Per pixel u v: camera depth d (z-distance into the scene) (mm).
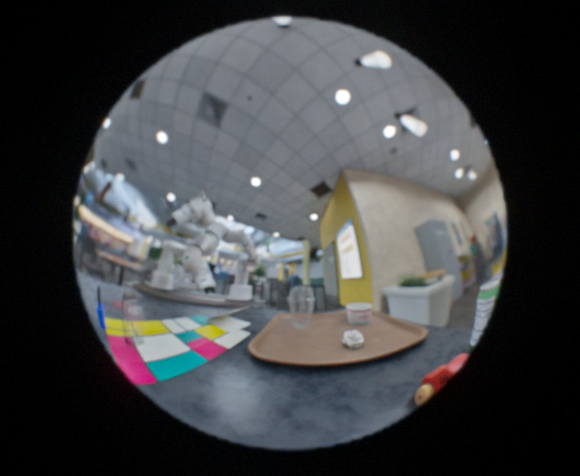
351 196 2316
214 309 392
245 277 609
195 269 339
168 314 208
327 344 196
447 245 1095
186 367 69
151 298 249
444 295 549
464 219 1759
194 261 329
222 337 199
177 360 73
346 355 143
